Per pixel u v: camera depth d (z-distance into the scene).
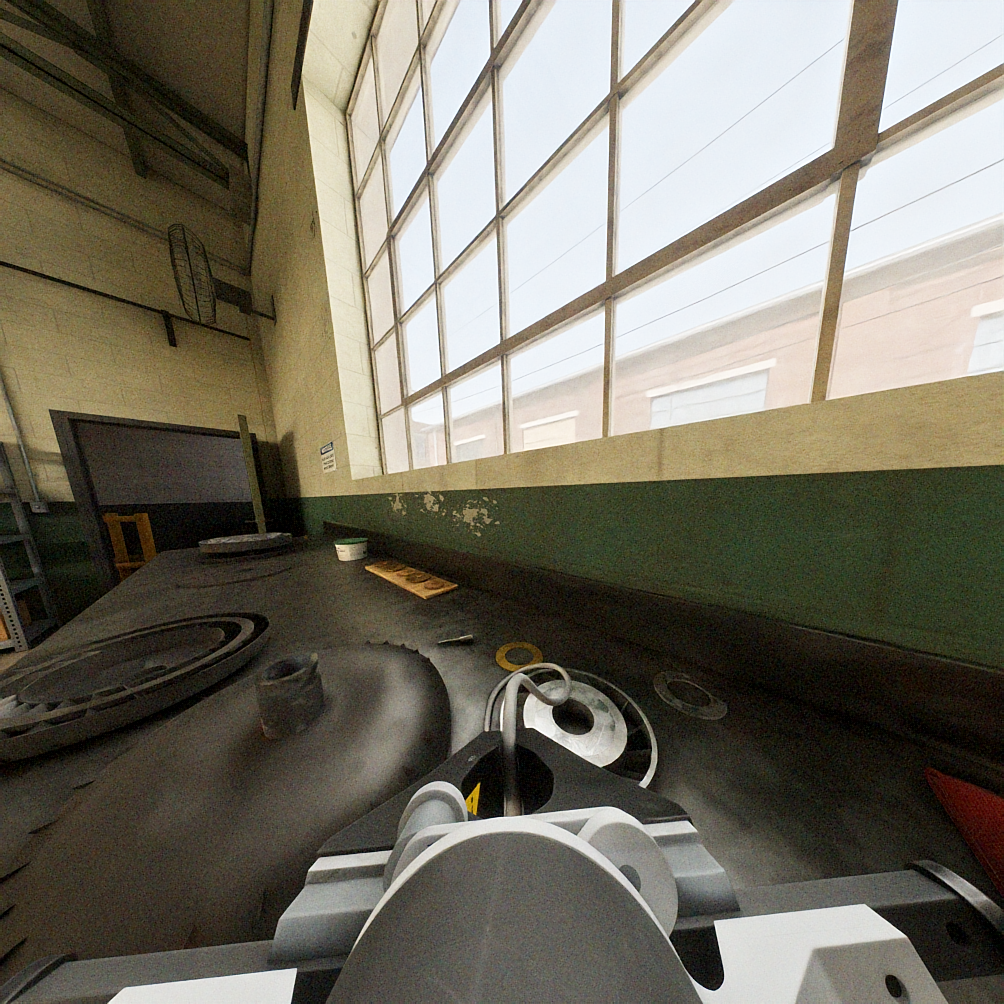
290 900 0.135
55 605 1.892
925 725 0.239
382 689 0.263
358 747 0.203
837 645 0.269
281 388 2.199
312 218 1.172
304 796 0.171
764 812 0.193
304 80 1.045
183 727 0.225
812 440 0.272
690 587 0.365
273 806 0.165
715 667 0.344
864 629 0.266
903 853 0.170
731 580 0.333
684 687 0.318
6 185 1.663
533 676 0.319
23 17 1.394
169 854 0.144
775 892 0.051
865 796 0.202
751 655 0.317
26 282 1.731
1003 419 0.205
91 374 1.927
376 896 0.051
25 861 0.149
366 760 0.194
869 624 0.263
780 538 0.298
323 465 1.602
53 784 0.222
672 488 0.364
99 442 2.851
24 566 1.798
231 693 0.263
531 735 0.118
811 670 0.284
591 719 0.262
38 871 0.142
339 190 1.157
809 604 0.289
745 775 0.218
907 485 0.238
